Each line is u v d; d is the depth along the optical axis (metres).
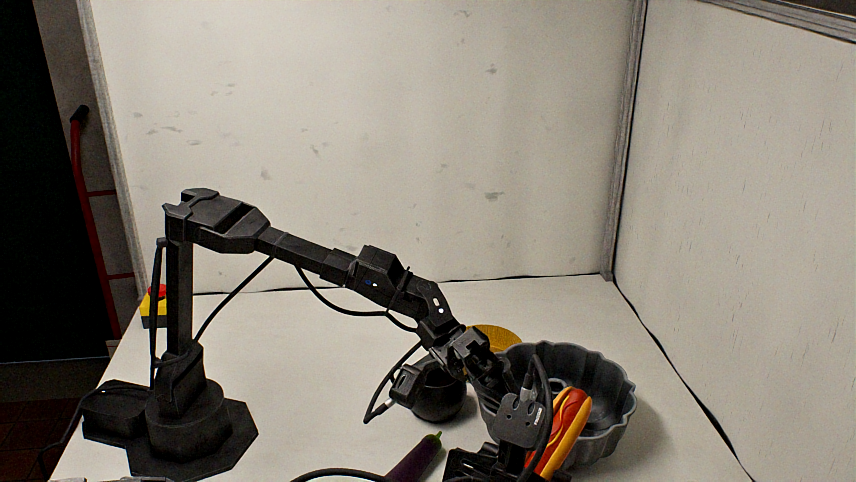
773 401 1.007
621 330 1.451
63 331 2.786
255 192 1.489
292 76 1.391
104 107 1.353
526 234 1.615
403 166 1.502
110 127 1.367
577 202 1.583
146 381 1.291
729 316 1.130
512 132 1.494
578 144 1.519
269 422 1.190
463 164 1.515
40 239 2.601
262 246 0.925
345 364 1.341
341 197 1.515
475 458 0.739
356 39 1.367
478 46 1.405
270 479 1.072
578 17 1.398
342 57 1.381
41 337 2.786
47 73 2.341
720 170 1.137
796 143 0.934
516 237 1.616
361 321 1.480
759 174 1.019
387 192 1.523
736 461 1.108
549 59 1.432
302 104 1.418
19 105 2.359
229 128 1.418
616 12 1.403
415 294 0.906
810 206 0.916
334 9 1.339
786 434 0.988
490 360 0.842
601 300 1.561
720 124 1.132
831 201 0.867
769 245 1.012
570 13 1.393
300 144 1.457
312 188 1.503
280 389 1.271
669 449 1.133
